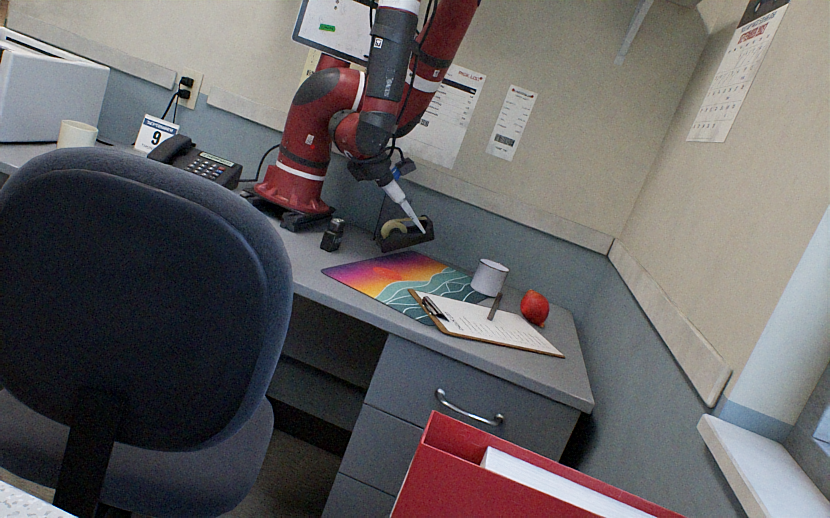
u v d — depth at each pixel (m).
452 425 0.683
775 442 0.793
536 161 1.845
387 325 1.292
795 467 0.734
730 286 0.931
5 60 1.535
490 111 1.845
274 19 1.916
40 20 2.048
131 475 1.030
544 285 1.902
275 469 1.944
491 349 1.331
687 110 1.621
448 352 1.277
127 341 0.881
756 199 0.961
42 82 1.653
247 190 1.708
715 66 1.516
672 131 1.696
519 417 1.294
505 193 1.877
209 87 1.990
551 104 1.811
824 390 0.757
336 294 1.323
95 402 0.899
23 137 1.662
